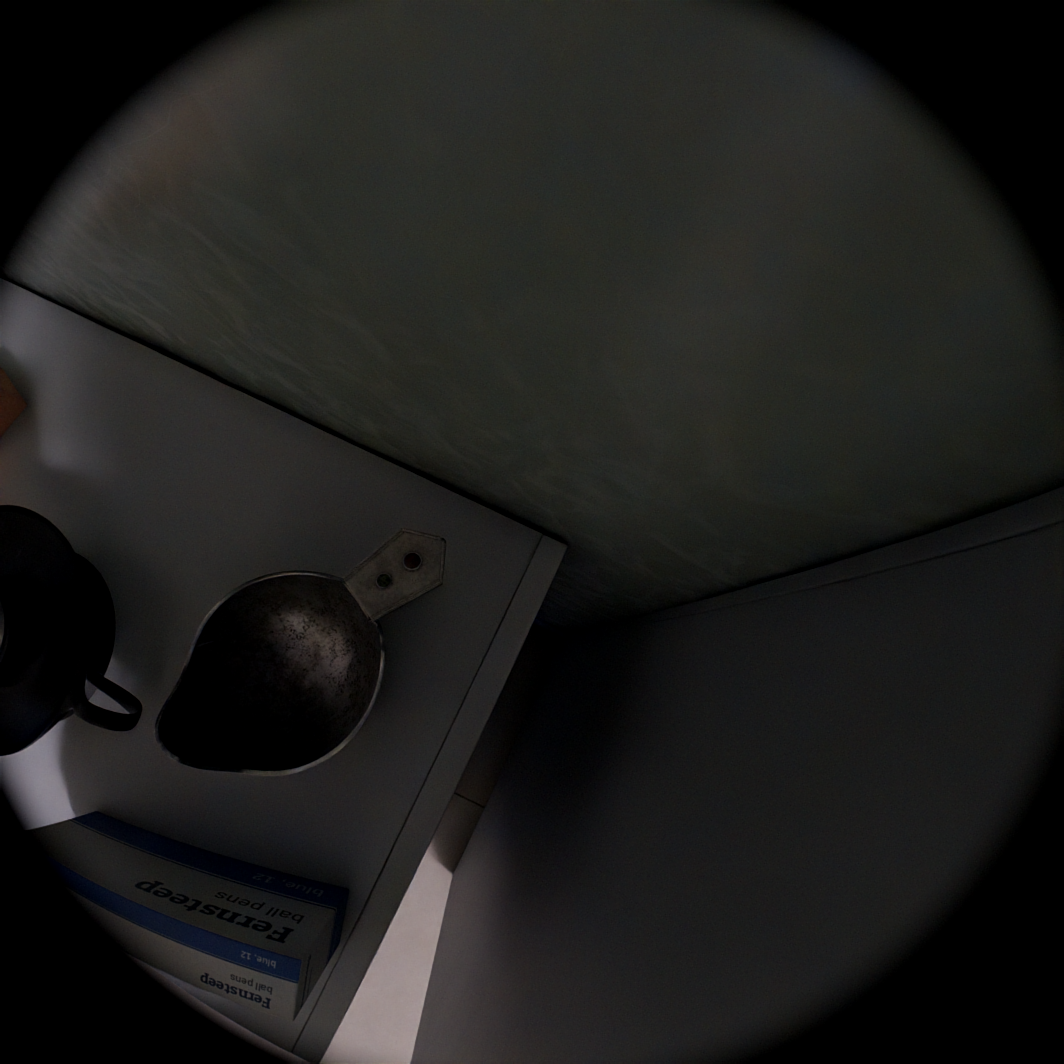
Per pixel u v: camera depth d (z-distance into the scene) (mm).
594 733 355
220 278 174
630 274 95
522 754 673
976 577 96
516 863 391
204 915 182
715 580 238
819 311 82
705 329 99
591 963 179
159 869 205
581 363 129
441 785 255
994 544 94
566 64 63
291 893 220
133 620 267
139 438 293
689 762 191
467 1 59
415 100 78
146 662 261
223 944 171
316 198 112
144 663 261
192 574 275
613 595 377
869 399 94
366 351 179
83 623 231
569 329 118
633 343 113
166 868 208
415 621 275
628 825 217
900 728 99
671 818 182
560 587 449
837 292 77
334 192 108
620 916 179
